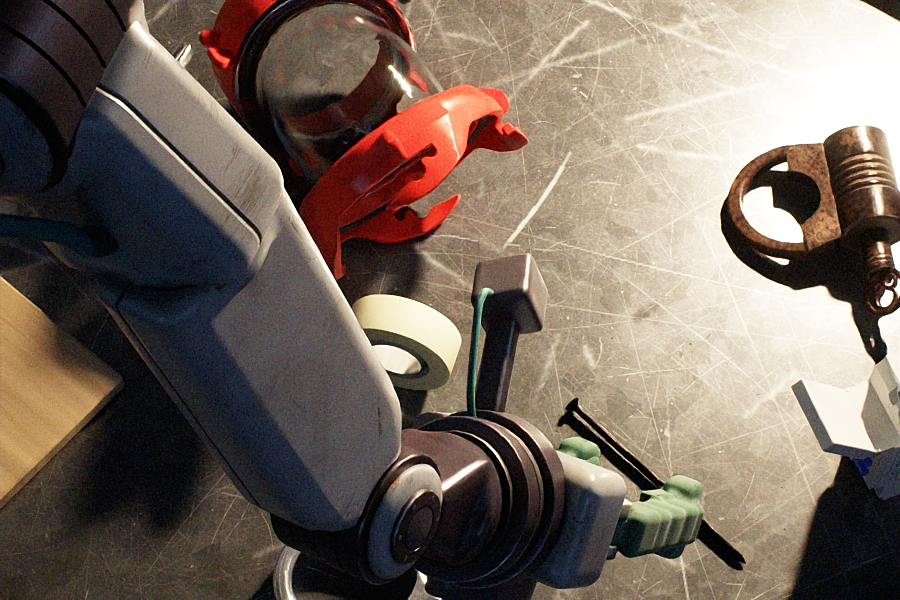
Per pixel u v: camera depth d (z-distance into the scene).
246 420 0.592
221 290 0.553
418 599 0.892
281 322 0.586
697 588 0.920
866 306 0.983
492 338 0.781
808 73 1.066
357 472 0.650
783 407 0.967
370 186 0.906
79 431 0.958
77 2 0.491
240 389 0.581
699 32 1.079
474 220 1.018
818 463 0.952
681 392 0.970
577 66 1.067
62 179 0.508
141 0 0.514
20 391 0.955
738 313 0.992
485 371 0.777
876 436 0.886
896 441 0.885
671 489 0.868
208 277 0.538
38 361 0.964
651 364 0.978
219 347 0.564
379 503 0.667
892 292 0.974
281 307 0.584
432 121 0.910
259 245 0.545
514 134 0.942
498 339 0.779
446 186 1.028
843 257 1.009
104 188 0.513
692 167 1.035
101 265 0.552
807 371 0.976
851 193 0.991
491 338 0.781
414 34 1.077
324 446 0.628
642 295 0.997
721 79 1.064
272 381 0.592
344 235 0.990
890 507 0.940
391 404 0.655
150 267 0.541
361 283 1.000
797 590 0.919
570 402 0.958
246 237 0.537
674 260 1.007
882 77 1.066
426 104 0.916
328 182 0.918
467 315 0.991
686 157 1.038
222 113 0.533
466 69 1.065
